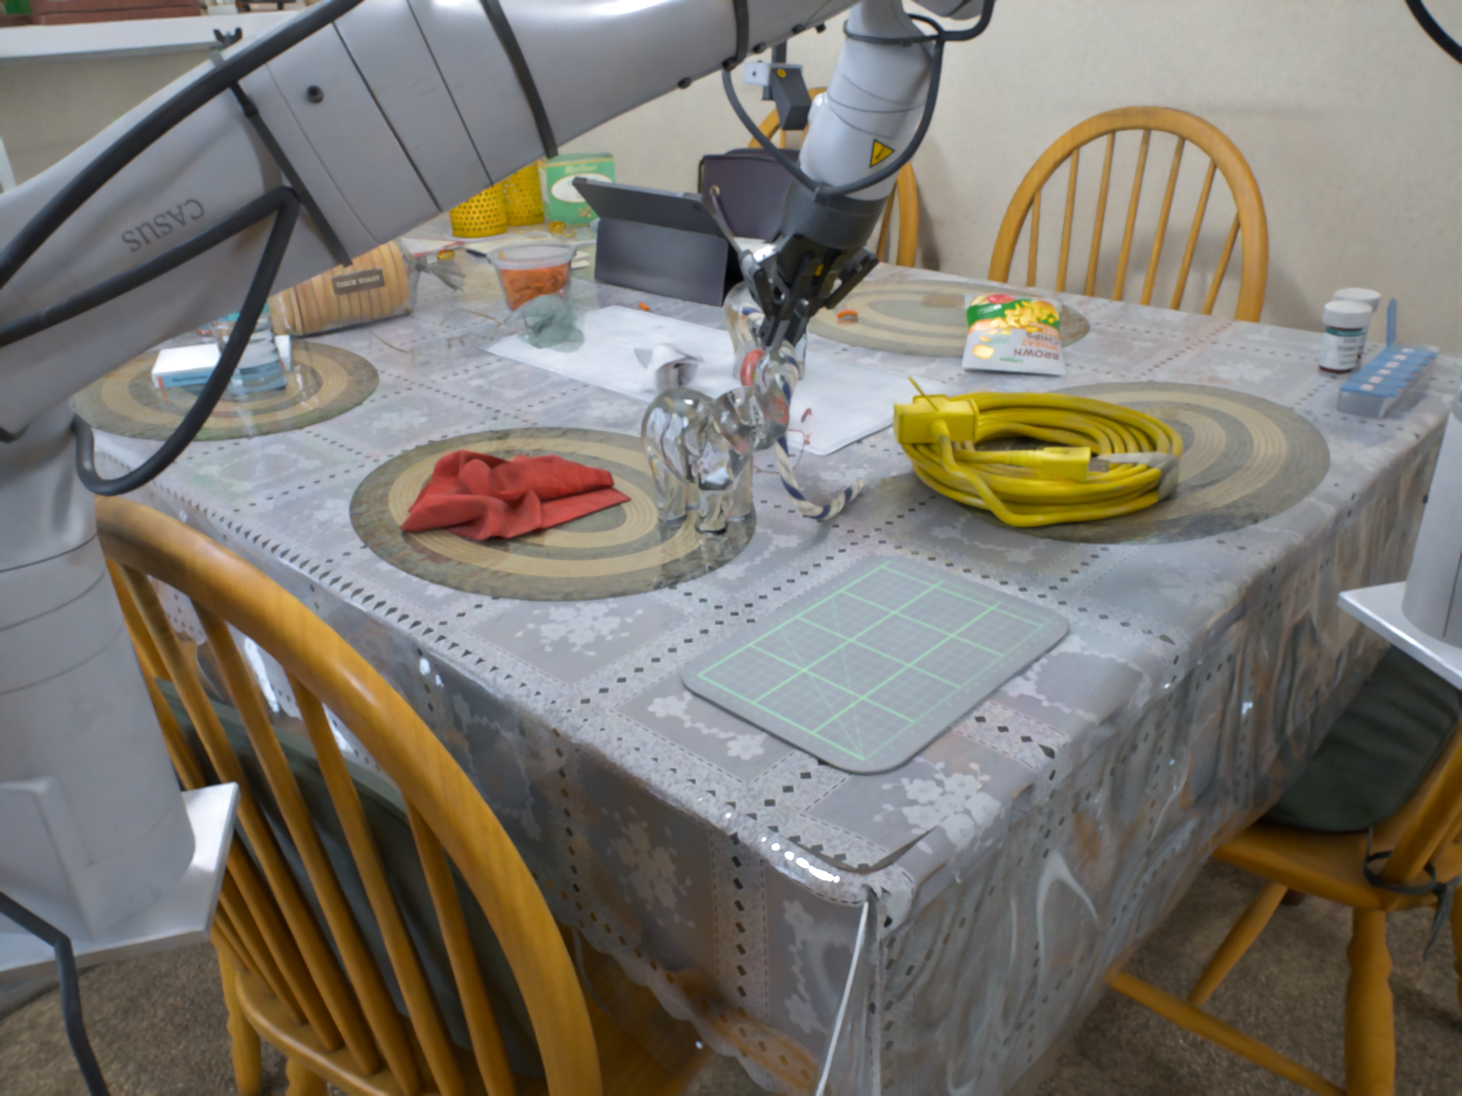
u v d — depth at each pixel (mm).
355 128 456
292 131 452
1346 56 1711
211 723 696
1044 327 1318
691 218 1567
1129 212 1798
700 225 1573
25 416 476
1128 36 1890
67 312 441
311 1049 913
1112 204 2006
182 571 582
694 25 474
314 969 817
